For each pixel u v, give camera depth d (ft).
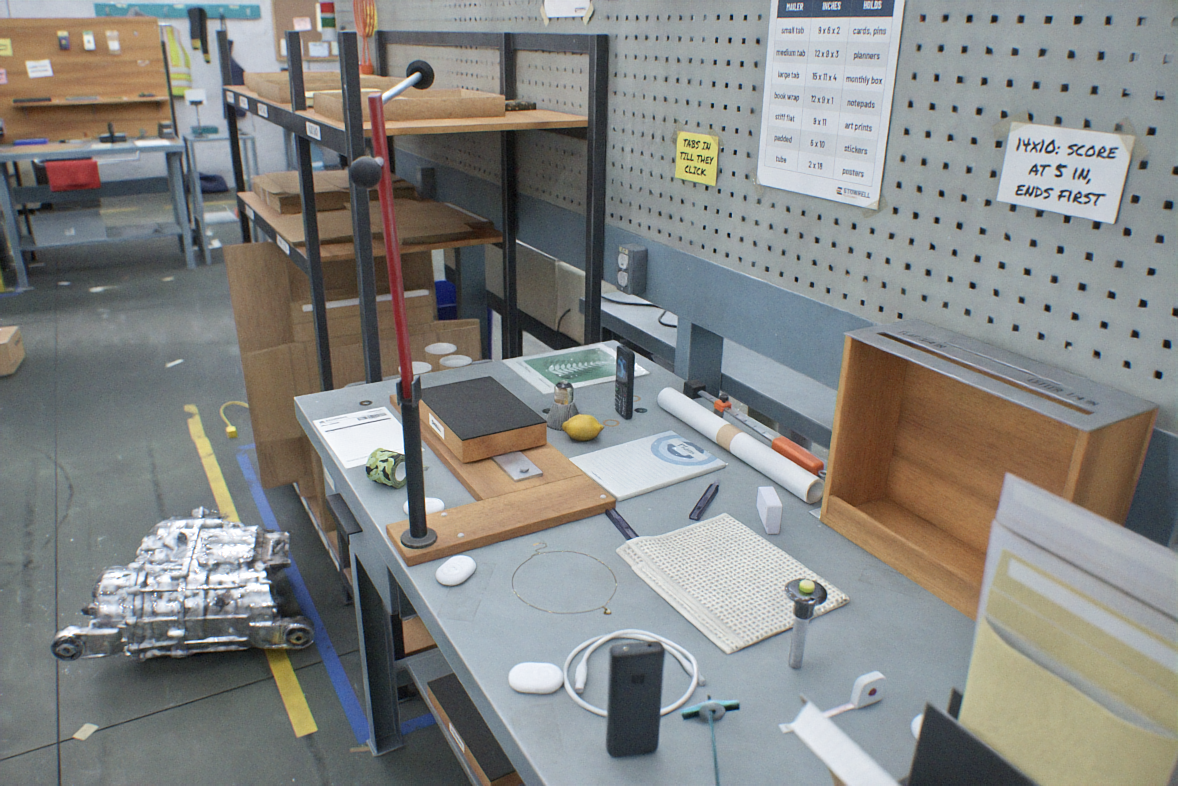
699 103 5.360
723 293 5.474
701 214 5.530
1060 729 2.083
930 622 3.566
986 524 3.935
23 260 19.436
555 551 4.022
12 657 7.549
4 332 13.907
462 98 6.224
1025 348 3.707
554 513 4.223
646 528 4.220
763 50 4.773
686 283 5.802
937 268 4.033
